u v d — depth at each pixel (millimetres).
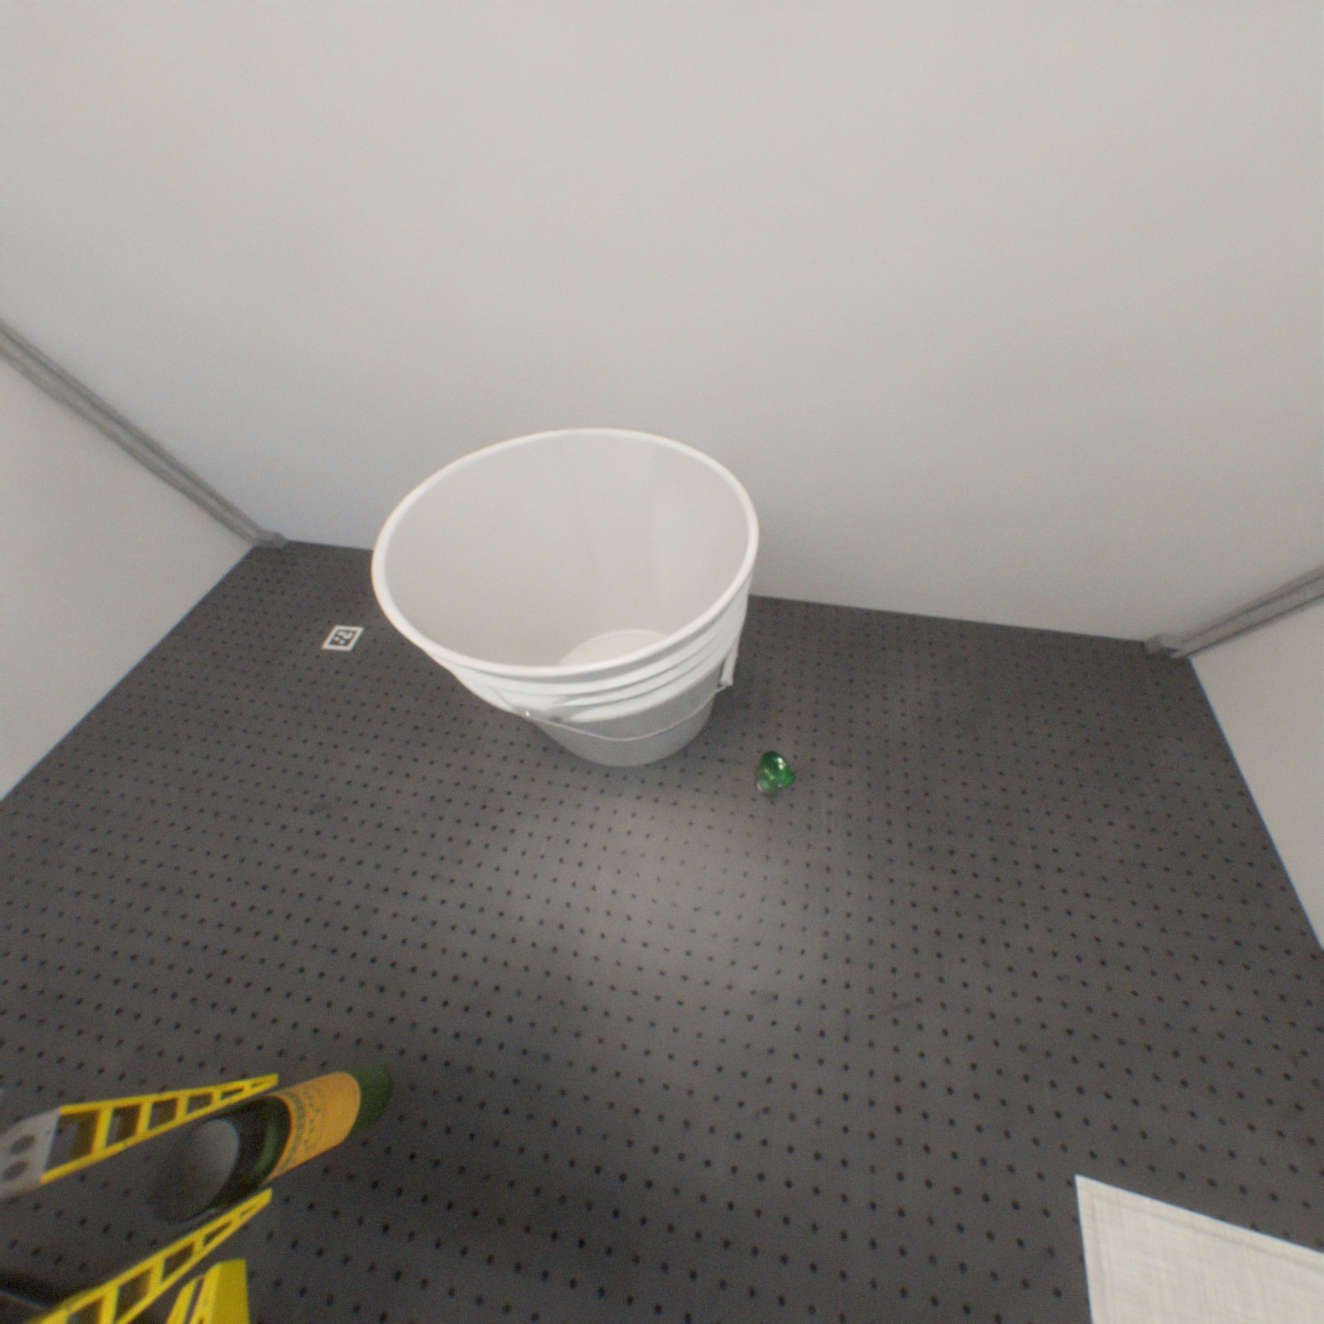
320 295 437
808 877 536
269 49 298
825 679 679
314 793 602
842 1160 418
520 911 523
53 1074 455
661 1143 420
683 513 468
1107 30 241
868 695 665
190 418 617
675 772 608
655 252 362
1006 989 476
